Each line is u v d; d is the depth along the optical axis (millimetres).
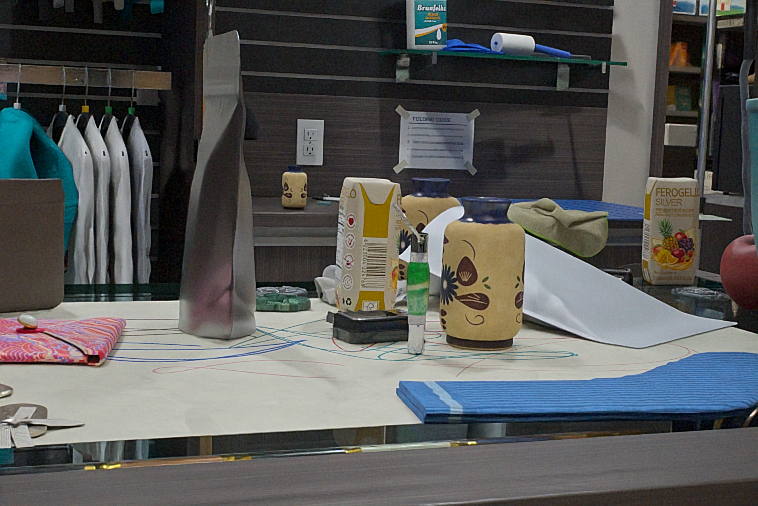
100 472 480
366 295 862
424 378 679
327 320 818
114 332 733
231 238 759
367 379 670
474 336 764
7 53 2695
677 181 1113
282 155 2987
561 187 3270
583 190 3295
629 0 3299
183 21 2557
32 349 680
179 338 770
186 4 2525
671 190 1110
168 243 2738
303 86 2985
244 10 2923
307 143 3001
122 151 2326
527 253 922
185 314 789
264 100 2954
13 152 2229
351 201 855
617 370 722
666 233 1114
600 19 3249
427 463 510
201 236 773
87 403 592
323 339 786
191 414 578
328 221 2550
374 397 628
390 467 502
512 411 581
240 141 741
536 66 3200
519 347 784
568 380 648
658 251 1118
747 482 506
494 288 758
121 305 890
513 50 2965
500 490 476
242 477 480
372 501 457
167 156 2747
